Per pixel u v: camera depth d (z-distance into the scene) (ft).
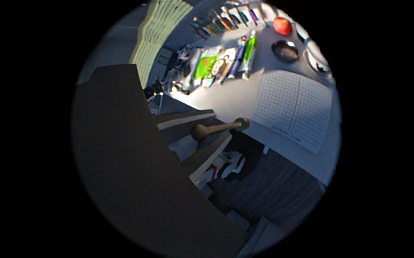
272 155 2.637
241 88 0.813
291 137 0.444
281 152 0.521
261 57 0.601
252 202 2.826
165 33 4.893
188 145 5.048
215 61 1.028
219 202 4.281
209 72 1.108
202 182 1.329
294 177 1.747
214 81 1.039
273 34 0.399
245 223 2.347
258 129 0.693
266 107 0.606
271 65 0.544
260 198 2.602
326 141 0.193
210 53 1.091
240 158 2.616
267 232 1.079
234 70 0.782
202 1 0.305
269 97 0.580
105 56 2.765
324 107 0.199
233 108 0.889
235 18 0.530
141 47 5.538
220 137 0.193
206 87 1.197
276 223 1.407
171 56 2.237
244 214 2.914
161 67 2.240
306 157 0.337
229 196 3.841
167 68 2.389
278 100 0.523
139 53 6.007
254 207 2.664
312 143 0.294
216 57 1.007
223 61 0.925
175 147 4.458
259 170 2.952
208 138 5.216
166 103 3.210
